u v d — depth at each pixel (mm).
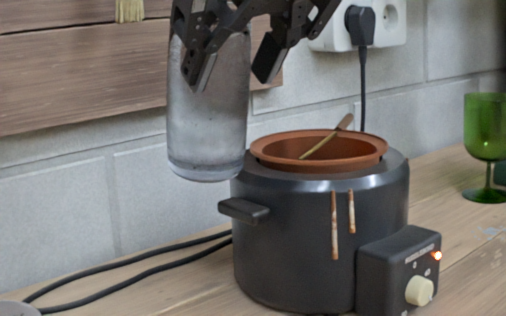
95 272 631
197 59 423
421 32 996
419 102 1022
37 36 551
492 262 612
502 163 851
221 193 763
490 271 592
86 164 634
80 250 644
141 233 694
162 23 641
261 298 540
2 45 529
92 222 649
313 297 515
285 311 545
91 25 596
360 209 498
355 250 506
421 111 1030
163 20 641
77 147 624
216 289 595
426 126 1048
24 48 544
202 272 632
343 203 493
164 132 694
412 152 1031
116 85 617
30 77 553
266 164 545
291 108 823
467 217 747
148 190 691
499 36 1193
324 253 503
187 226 736
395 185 514
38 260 612
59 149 611
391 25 877
